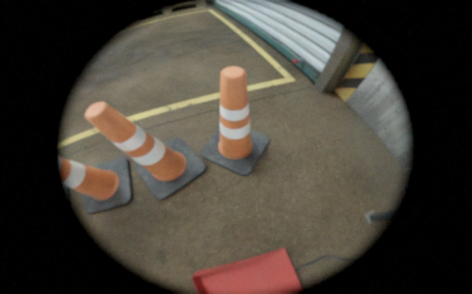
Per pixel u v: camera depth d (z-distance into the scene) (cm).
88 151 76.3
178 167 64.9
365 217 58.2
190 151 73.1
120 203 61.0
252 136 76.8
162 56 121.2
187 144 77.5
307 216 59.9
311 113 86.6
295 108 88.5
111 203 60.8
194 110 88.8
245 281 46.9
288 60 114.2
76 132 83.3
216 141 75.6
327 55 81.2
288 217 60.0
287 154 73.9
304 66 99.6
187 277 49.2
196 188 66.5
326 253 52.4
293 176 68.5
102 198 61.1
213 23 157.3
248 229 58.1
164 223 59.3
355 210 60.0
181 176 67.0
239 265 46.2
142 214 60.9
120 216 60.2
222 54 119.2
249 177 68.6
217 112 87.7
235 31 143.2
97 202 60.8
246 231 57.8
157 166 54.6
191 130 81.8
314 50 87.5
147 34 151.2
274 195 64.5
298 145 76.3
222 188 66.3
